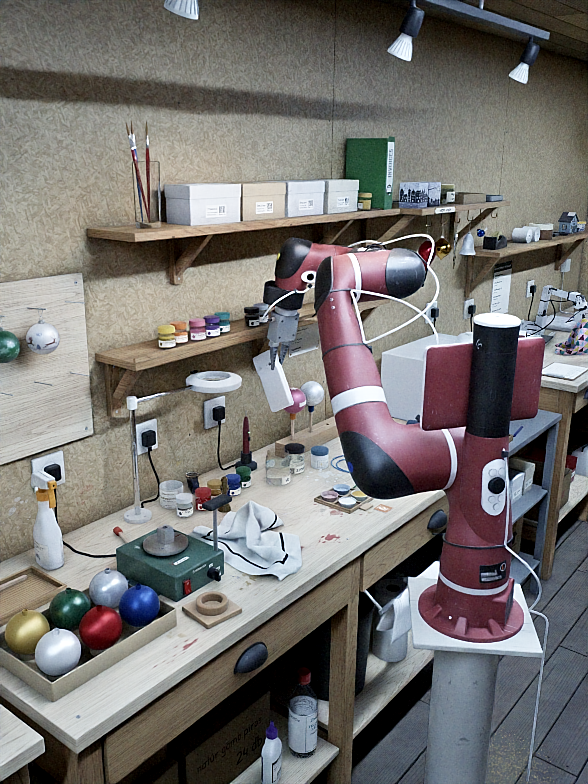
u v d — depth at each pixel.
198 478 2.233
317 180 2.281
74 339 1.796
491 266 3.332
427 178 2.977
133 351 1.885
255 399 2.398
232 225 1.919
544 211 4.001
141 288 1.946
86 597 1.502
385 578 2.542
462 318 3.468
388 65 2.621
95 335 1.860
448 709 1.561
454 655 1.521
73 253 1.765
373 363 1.505
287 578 1.714
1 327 1.585
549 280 4.257
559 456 3.169
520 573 3.083
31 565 1.717
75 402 1.834
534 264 4.034
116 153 1.806
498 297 3.738
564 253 4.364
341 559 1.809
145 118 1.853
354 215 2.334
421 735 2.439
